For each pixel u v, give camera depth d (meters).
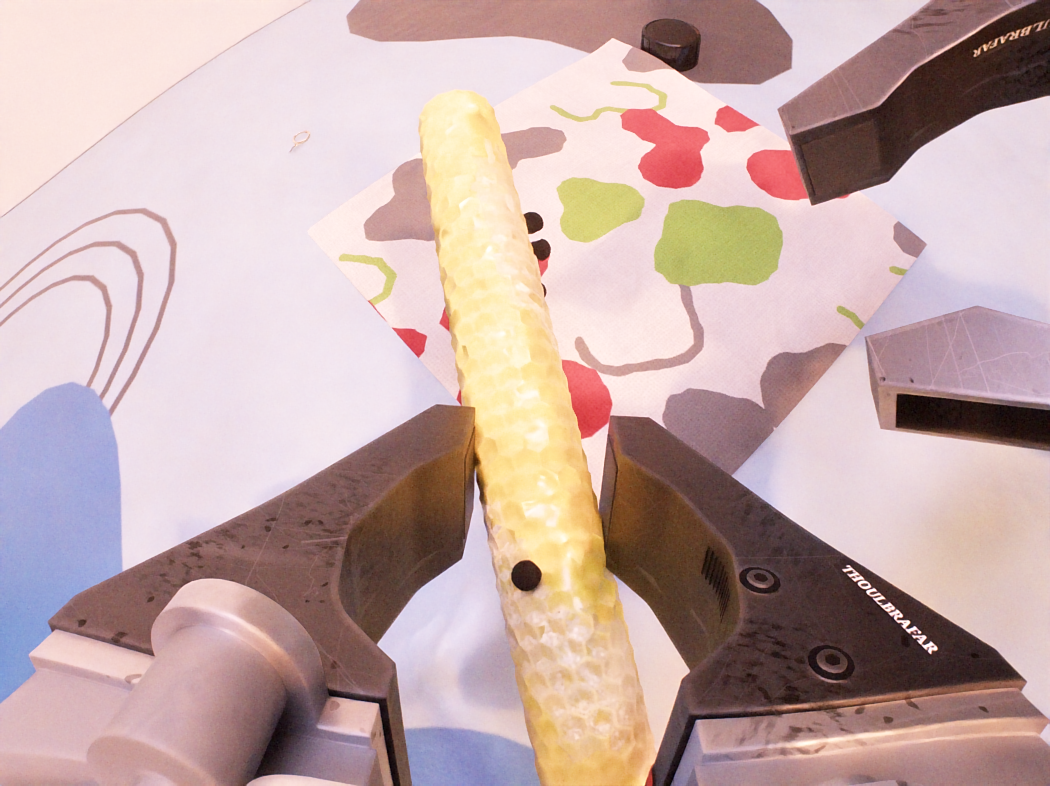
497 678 0.193
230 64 0.387
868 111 0.093
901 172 0.280
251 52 0.390
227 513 0.227
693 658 0.083
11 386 0.270
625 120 0.305
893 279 0.248
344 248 0.280
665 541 0.094
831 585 0.066
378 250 0.278
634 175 0.285
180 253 0.296
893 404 0.084
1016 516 0.196
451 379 0.244
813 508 0.209
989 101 0.097
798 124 0.100
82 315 0.286
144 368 0.264
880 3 0.365
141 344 0.270
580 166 0.291
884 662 0.052
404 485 0.090
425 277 0.268
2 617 0.211
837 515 0.206
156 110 0.374
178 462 0.239
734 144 0.292
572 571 0.105
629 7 0.365
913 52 0.089
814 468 0.215
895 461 0.213
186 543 0.066
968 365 0.071
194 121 0.356
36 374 0.272
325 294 0.270
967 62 0.088
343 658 0.052
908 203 0.270
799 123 0.100
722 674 0.053
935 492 0.205
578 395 0.236
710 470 0.097
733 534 0.078
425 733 0.186
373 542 0.082
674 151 0.292
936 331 0.075
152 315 0.278
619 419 0.119
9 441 0.254
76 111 0.340
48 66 0.309
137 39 0.339
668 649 0.193
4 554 0.225
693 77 0.322
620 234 0.269
